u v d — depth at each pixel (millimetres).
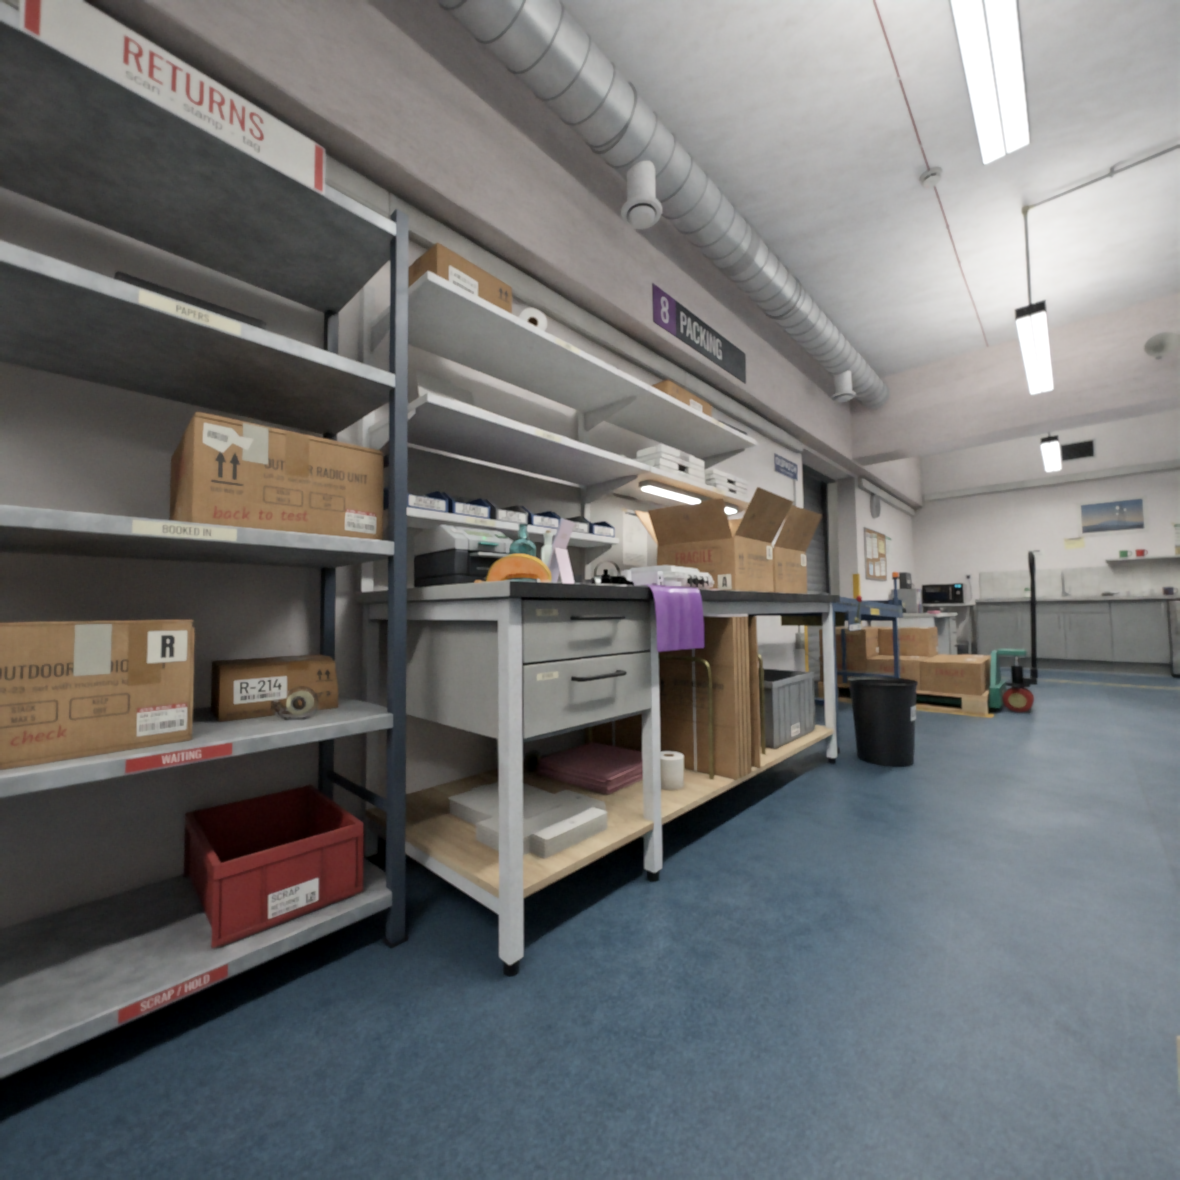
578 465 2134
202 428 1066
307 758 1612
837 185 2811
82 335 1053
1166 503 6143
